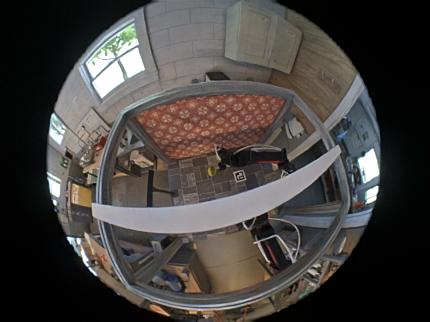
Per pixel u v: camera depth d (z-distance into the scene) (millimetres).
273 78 814
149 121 354
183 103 334
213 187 658
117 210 88
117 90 528
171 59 531
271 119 532
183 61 591
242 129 584
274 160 418
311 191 1327
